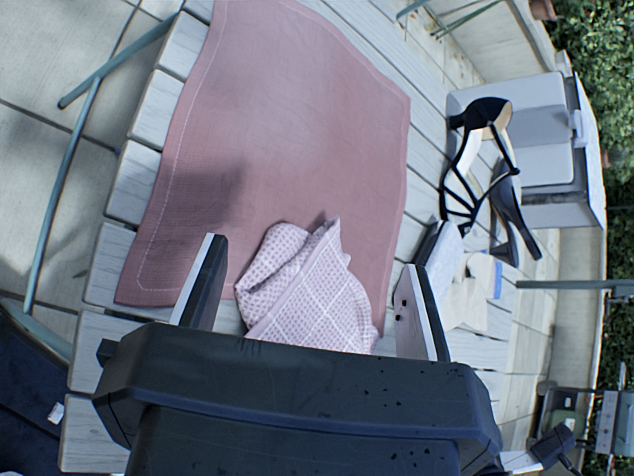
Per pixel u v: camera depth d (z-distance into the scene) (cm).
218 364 10.5
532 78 112.2
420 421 10.0
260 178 40.4
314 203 45.4
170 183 33.5
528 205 119.2
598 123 346.4
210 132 36.4
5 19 75.6
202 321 13.5
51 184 86.6
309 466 9.0
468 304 70.9
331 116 48.0
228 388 10.0
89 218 93.7
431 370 11.4
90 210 94.0
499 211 81.0
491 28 231.2
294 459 9.1
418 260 57.5
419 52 213.5
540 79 110.3
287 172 43.0
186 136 34.7
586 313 401.3
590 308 399.6
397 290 18.3
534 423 376.9
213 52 36.5
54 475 66.8
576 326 405.1
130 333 11.5
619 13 225.6
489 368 82.1
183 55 34.5
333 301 43.2
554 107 105.8
